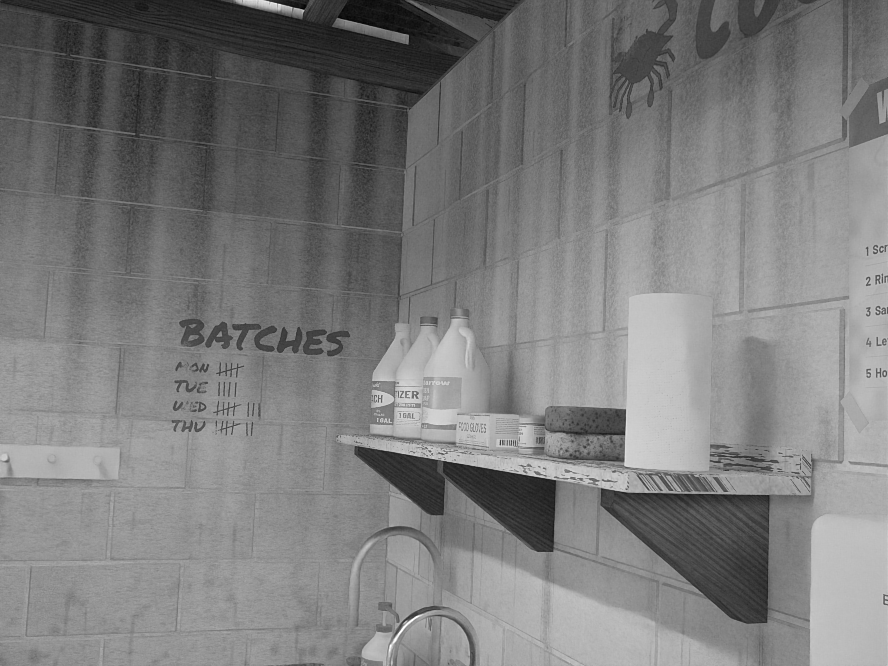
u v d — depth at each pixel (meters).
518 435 1.635
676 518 1.254
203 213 2.858
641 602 1.593
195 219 2.846
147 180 2.806
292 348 2.916
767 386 1.326
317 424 2.933
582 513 1.804
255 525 2.853
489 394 2.081
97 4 2.742
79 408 2.706
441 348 2.061
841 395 1.195
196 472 2.802
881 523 0.965
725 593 1.272
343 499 2.942
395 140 3.069
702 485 1.174
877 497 1.128
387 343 3.020
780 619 1.276
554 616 1.885
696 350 1.259
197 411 2.813
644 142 1.681
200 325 2.830
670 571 1.518
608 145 1.805
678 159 1.576
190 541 2.785
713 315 1.457
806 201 1.277
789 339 1.289
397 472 2.479
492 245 2.325
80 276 2.728
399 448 2.009
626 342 1.693
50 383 2.685
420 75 3.059
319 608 2.901
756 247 1.370
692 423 1.250
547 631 1.917
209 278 2.849
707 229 1.485
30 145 2.706
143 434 2.758
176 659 2.751
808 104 1.286
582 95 1.923
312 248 2.958
